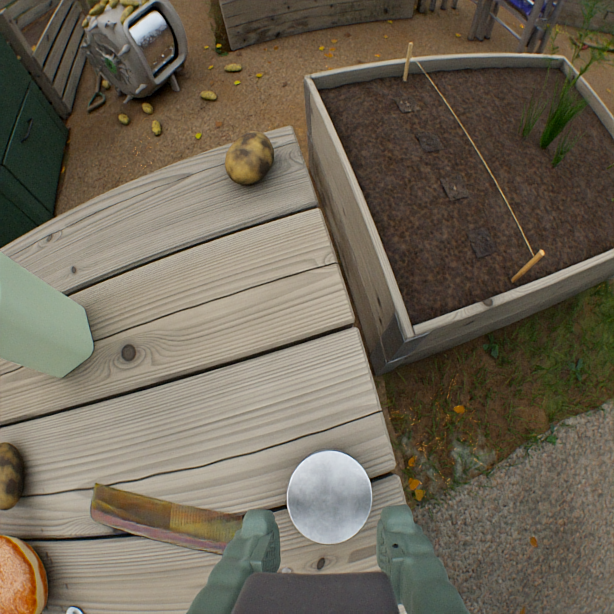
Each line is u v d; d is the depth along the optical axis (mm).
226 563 118
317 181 1219
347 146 877
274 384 279
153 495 256
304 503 205
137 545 242
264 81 1525
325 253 314
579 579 721
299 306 300
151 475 262
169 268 325
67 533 247
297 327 294
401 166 840
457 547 837
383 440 256
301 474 211
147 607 223
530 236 744
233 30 1543
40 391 295
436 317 702
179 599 225
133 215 352
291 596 52
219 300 308
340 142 819
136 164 1425
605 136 845
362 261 858
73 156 1520
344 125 903
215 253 325
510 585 767
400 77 965
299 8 1516
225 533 243
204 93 1495
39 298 238
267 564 125
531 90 924
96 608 222
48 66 1385
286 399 274
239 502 250
